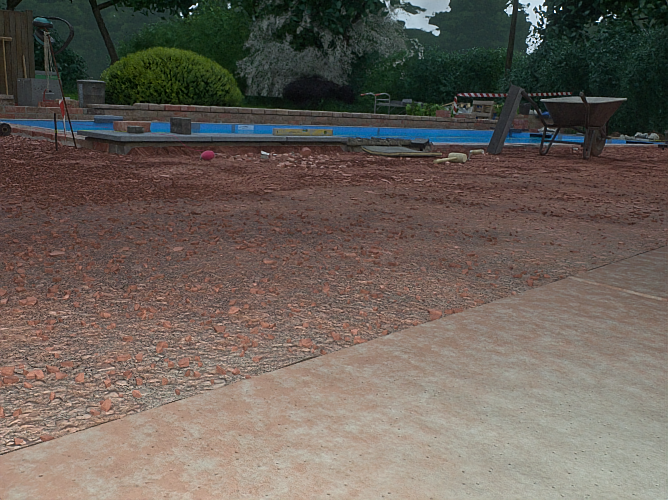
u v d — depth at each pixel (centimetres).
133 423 62.4
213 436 60.9
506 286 122.0
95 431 60.5
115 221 164.5
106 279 112.4
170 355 80.4
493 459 59.3
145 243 141.4
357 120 1074.1
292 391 71.5
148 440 59.5
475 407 69.8
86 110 753.1
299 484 53.8
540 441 63.0
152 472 54.3
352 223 177.5
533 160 499.4
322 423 64.6
